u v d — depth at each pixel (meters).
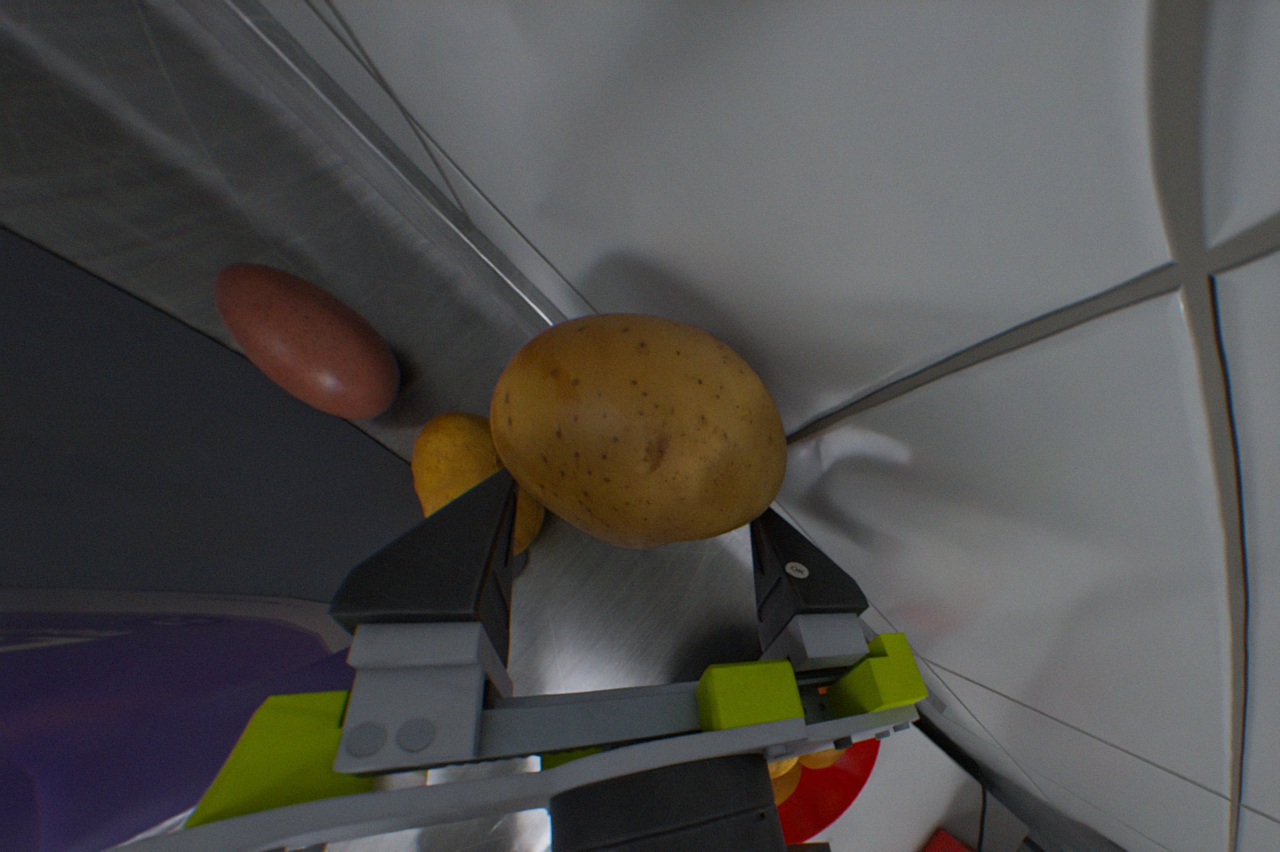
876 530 0.164
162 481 0.183
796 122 0.051
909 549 0.157
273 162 0.184
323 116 0.156
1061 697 0.172
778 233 0.071
